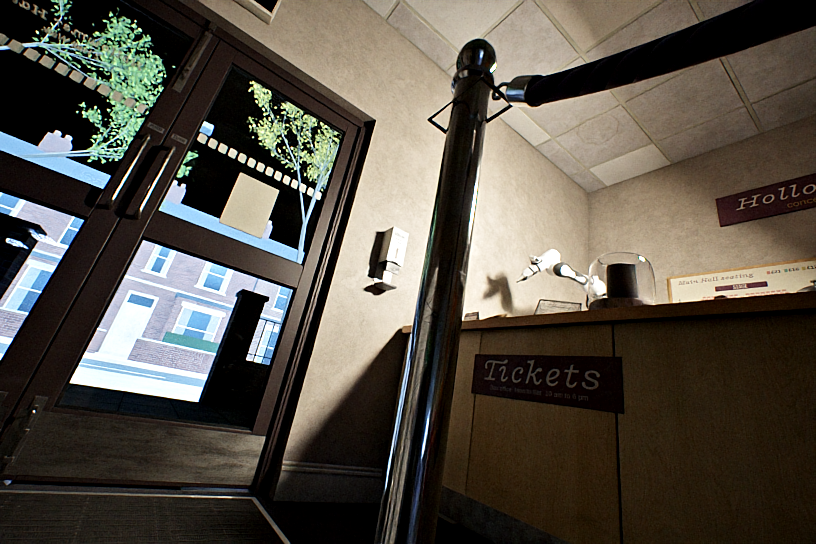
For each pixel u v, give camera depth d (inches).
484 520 50.39
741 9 8.64
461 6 93.27
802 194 97.80
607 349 45.67
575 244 138.67
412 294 86.25
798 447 30.34
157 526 42.11
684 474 35.47
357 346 74.77
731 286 103.00
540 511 44.97
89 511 42.38
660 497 36.28
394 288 78.86
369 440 72.00
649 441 38.69
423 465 11.54
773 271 96.94
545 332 53.70
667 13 85.85
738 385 34.71
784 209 99.68
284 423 65.10
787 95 98.69
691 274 112.01
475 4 92.17
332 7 90.31
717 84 99.54
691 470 35.17
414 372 12.83
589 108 114.61
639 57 10.57
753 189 107.10
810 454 29.70
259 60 78.40
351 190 84.47
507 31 96.97
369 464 70.94
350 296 76.25
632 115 114.26
